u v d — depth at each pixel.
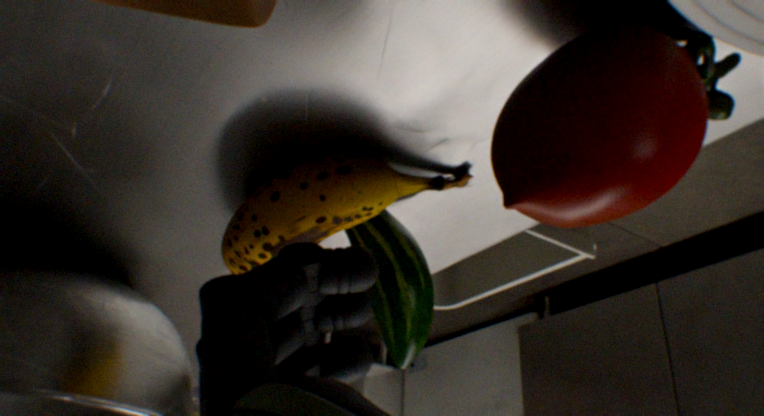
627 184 0.176
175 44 0.223
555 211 0.184
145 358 0.359
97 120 0.265
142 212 0.338
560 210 0.183
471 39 0.216
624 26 0.193
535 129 0.178
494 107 0.248
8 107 0.259
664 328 2.220
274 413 0.147
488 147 0.272
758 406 1.885
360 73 0.233
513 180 0.185
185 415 0.385
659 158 0.175
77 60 0.232
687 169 0.188
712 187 1.995
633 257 2.472
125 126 0.268
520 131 0.181
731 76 0.228
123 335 0.352
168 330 0.395
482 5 0.202
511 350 2.990
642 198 0.182
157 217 0.342
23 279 0.335
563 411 2.453
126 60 0.231
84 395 0.317
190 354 0.587
